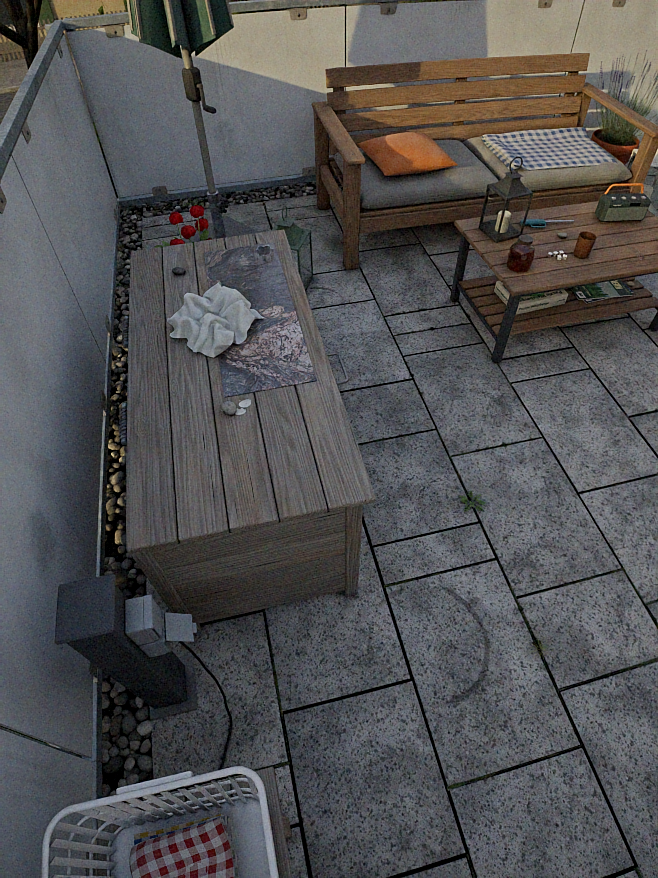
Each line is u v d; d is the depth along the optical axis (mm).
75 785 1184
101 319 2285
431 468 1983
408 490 1923
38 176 1761
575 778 1347
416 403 2190
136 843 860
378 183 2576
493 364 2331
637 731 1414
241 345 1544
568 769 1361
